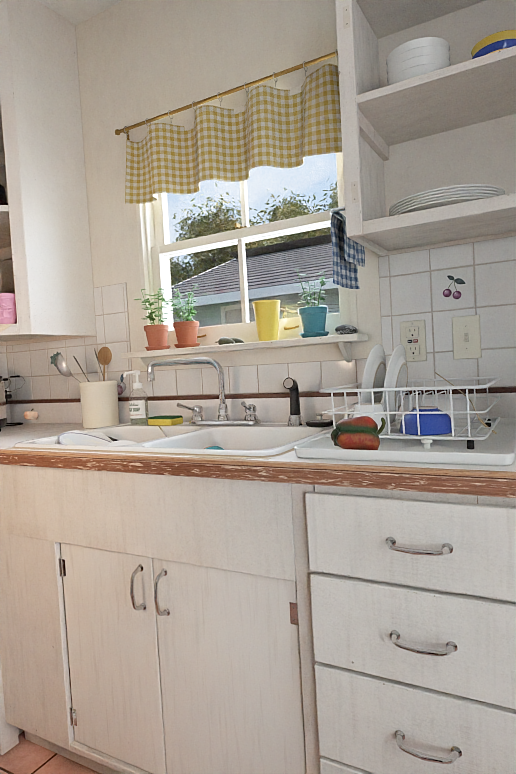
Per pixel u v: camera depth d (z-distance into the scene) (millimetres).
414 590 934
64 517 1390
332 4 1551
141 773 1323
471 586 883
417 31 1437
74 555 1403
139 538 1265
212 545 1161
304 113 1569
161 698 1289
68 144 2000
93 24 2005
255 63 1685
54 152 1942
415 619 933
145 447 1268
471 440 1033
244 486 1111
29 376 2308
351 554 984
